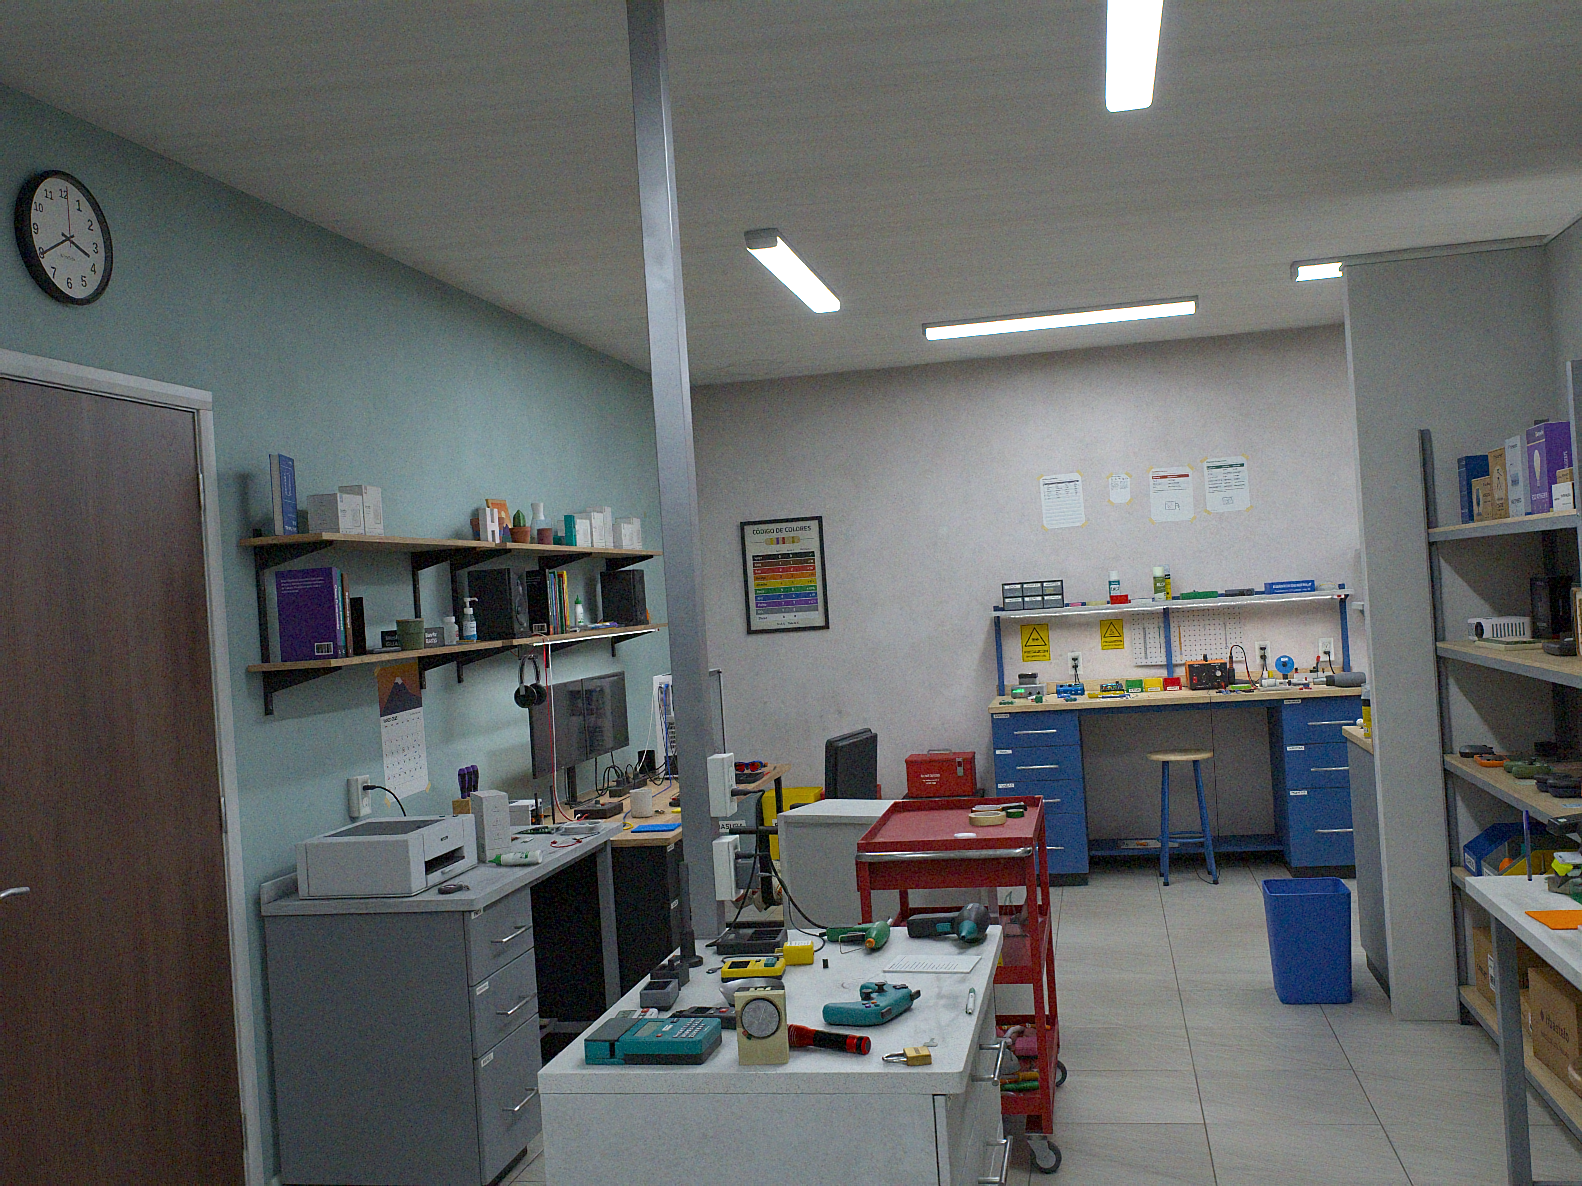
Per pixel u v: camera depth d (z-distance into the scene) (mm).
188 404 3769
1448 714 4830
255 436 4083
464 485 5421
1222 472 7823
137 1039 3432
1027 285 6150
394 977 3854
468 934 3814
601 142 3885
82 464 3378
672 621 2902
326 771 4334
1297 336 7742
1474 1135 3893
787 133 3915
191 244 3847
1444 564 4848
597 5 3001
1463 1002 4762
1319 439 7726
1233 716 7827
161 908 3550
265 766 4023
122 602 3483
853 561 8217
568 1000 5060
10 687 3109
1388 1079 4353
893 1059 2046
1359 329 4891
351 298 4673
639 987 2561
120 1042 3374
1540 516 3589
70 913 3241
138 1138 3413
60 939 3205
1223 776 7841
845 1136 2038
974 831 4130
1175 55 3520
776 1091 2056
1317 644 7740
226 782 3822
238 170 3915
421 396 5119
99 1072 3299
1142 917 6606
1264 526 7785
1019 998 4954
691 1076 2079
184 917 3635
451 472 5318
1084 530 7968
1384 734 4891
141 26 2954
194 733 3724
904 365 8130
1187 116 4001
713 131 3856
